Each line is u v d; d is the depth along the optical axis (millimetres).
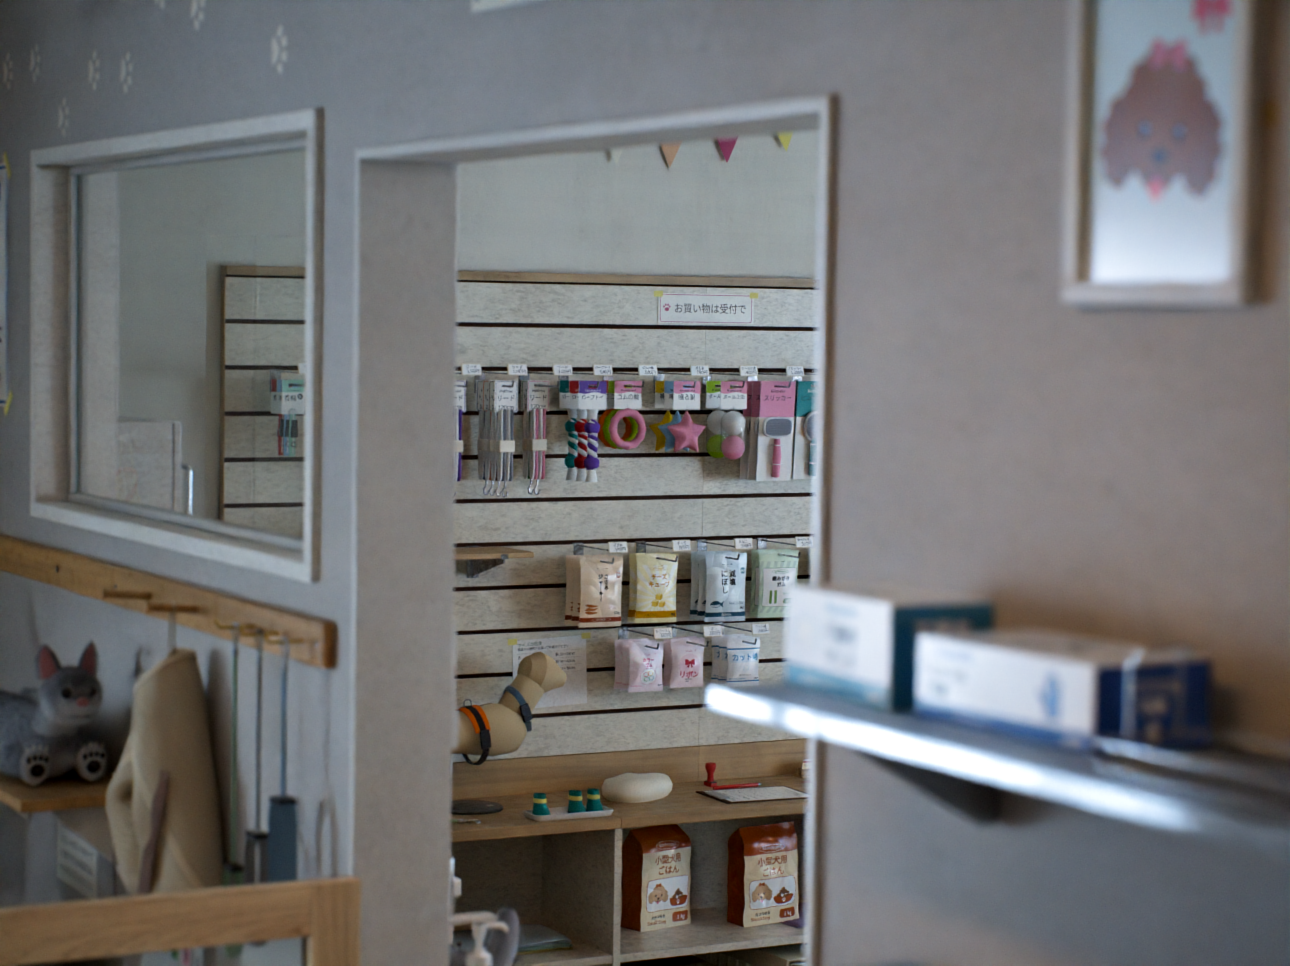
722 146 6692
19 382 4839
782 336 6789
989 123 2355
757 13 2680
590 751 6608
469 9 3239
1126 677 2026
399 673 3577
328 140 3615
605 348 6561
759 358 6762
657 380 6630
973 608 2247
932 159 2429
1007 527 2342
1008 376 2337
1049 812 2298
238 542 3980
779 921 6635
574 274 6502
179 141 4073
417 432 3568
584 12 2990
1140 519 2189
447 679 3610
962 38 2387
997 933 2364
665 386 6538
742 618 6648
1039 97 2294
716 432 6638
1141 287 2158
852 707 2248
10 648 4912
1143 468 2185
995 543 2357
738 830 6600
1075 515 2261
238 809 3940
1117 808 1883
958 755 2043
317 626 3627
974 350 2379
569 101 3024
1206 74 2103
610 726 6630
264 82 3808
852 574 2550
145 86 4237
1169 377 2156
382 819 3579
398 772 3585
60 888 4677
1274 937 2063
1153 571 2176
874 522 2517
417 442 3569
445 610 3602
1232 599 2097
